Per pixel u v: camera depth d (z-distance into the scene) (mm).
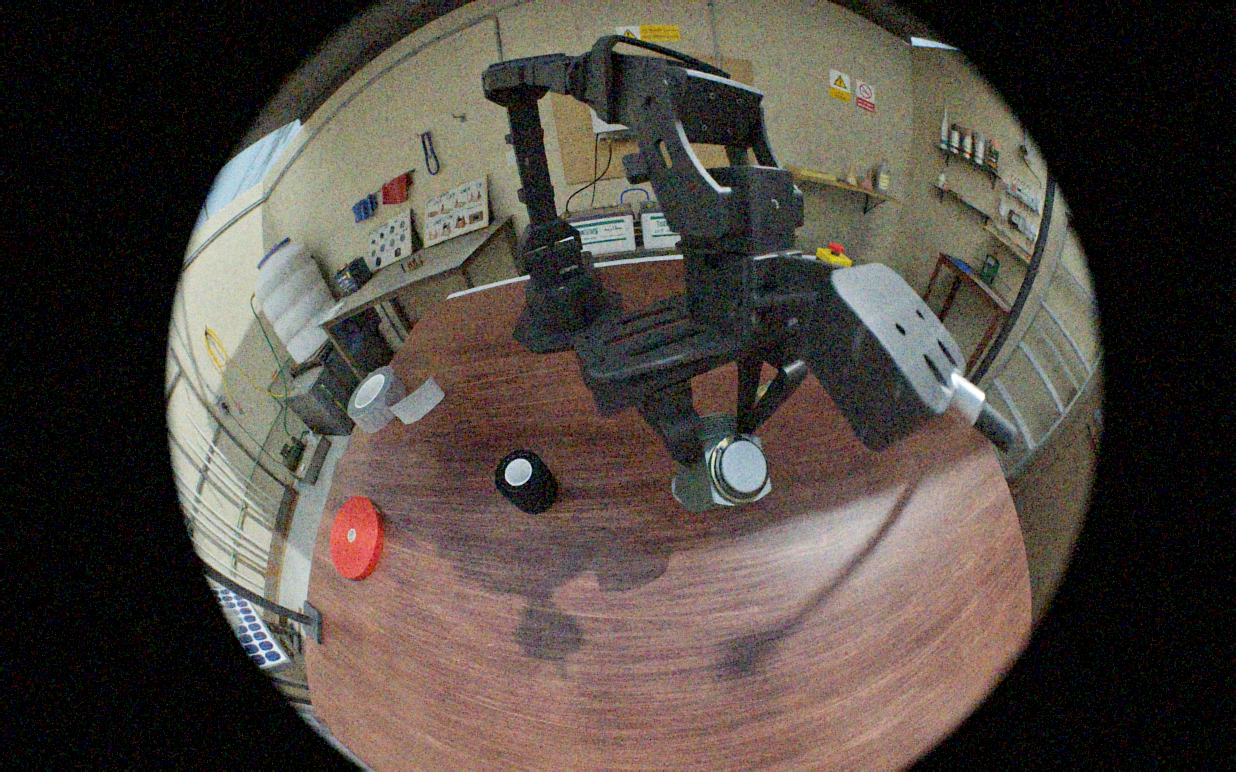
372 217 1158
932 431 288
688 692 159
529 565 256
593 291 479
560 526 285
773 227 91
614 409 128
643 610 221
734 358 142
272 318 851
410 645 173
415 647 173
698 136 88
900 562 194
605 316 511
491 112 902
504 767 81
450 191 1169
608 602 229
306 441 1310
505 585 240
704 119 81
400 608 204
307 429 1435
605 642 201
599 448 347
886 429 55
